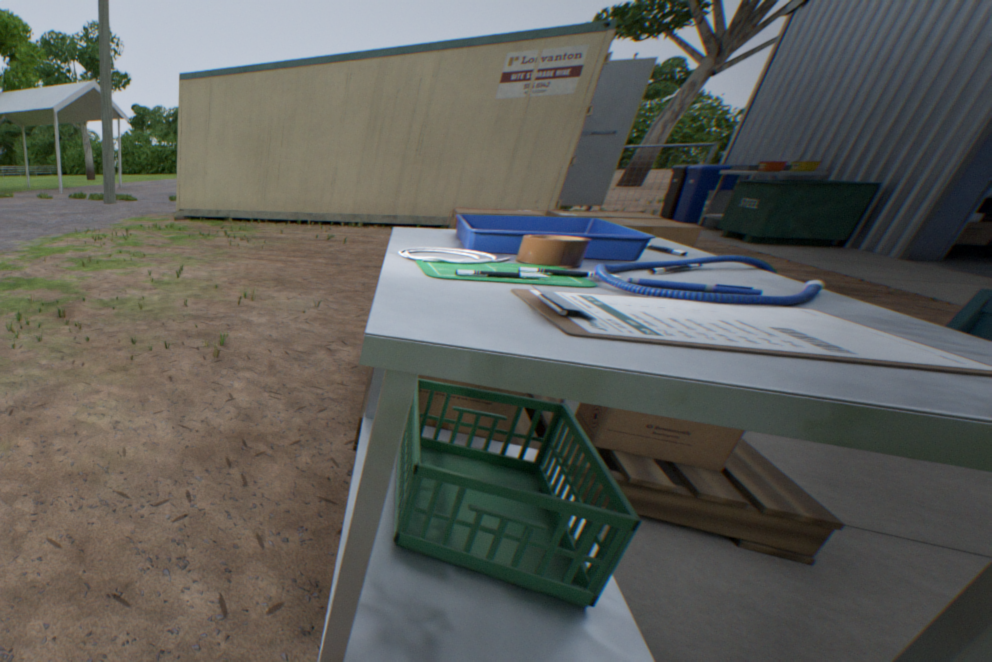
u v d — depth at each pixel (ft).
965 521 4.548
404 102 23.003
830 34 20.247
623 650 2.779
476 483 3.094
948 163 14.739
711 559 4.183
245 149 27.541
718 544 4.341
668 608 3.740
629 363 1.503
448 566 3.377
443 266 2.874
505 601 3.101
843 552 4.226
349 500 4.055
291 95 25.360
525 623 2.952
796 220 17.642
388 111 23.452
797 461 5.481
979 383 1.328
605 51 19.092
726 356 1.540
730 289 2.183
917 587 3.874
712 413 1.410
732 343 1.608
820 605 3.738
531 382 1.615
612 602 3.079
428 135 22.983
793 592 3.853
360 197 25.408
